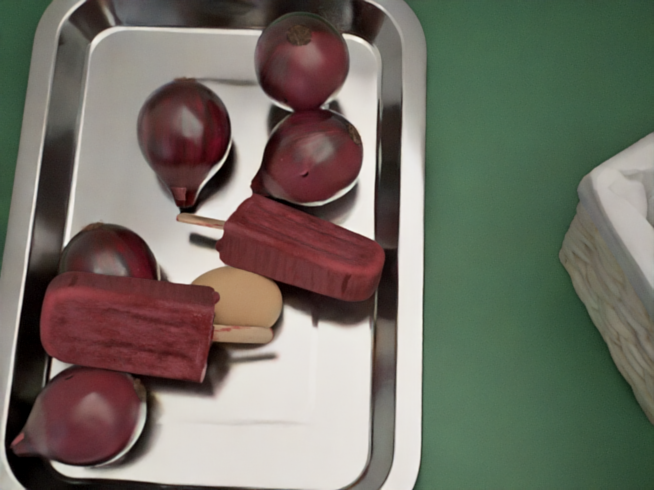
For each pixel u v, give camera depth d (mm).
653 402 534
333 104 616
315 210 595
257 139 609
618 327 524
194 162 561
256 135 610
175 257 588
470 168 603
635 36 628
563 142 608
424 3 637
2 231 595
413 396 537
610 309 528
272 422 558
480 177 602
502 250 588
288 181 554
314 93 552
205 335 514
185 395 563
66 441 506
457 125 612
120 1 618
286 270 539
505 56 625
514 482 549
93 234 535
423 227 565
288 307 578
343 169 551
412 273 557
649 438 555
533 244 589
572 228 521
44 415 510
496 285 582
